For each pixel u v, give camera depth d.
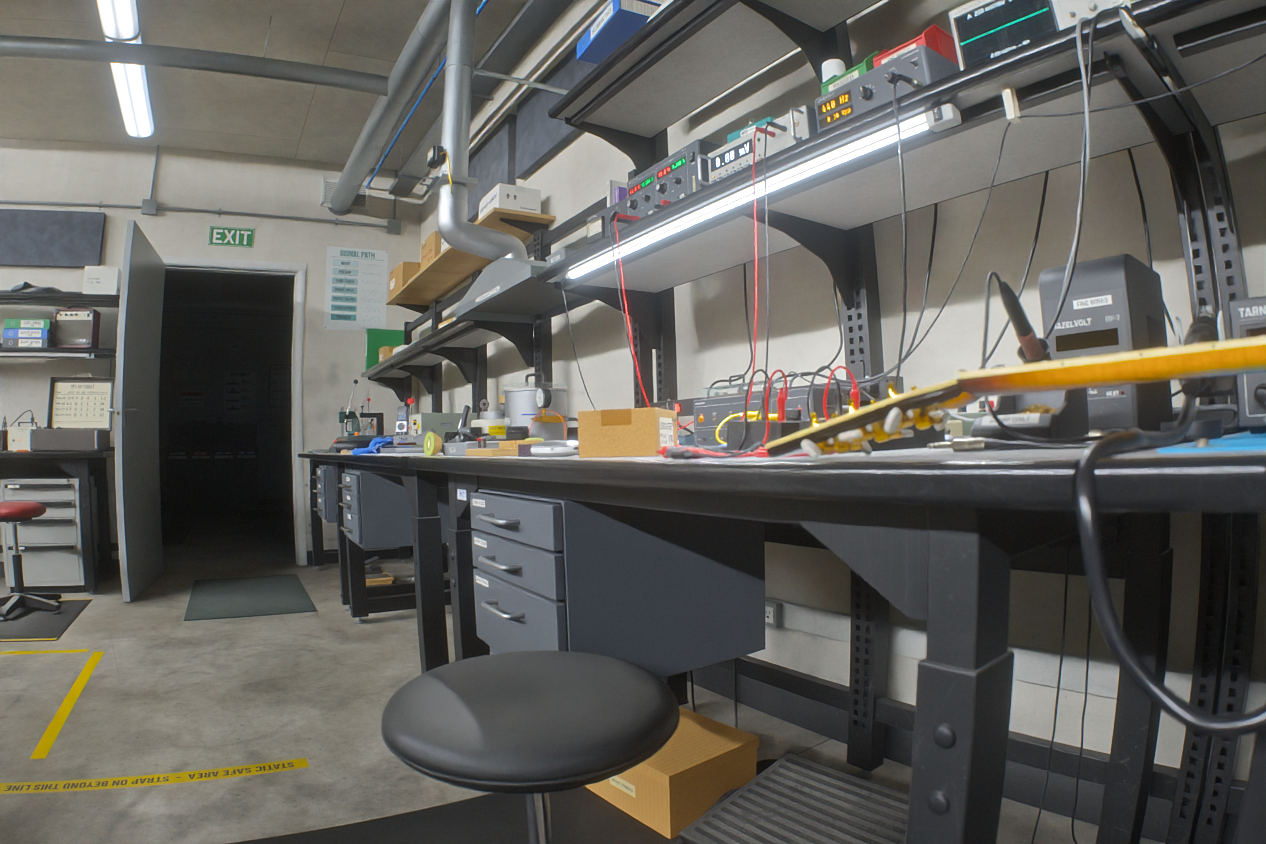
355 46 3.108
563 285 1.862
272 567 4.164
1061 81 0.724
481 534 1.345
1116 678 1.024
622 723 0.640
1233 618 0.780
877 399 1.350
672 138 2.236
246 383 8.712
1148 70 0.681
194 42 2.790
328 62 3.220
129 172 3.715
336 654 2.388
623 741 0.619
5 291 3.202
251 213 4.182
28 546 2.808
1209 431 0.527
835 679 1.632
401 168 4.775
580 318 2.765
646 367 2.161
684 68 1.660
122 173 3.687
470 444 1.490
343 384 4.539
